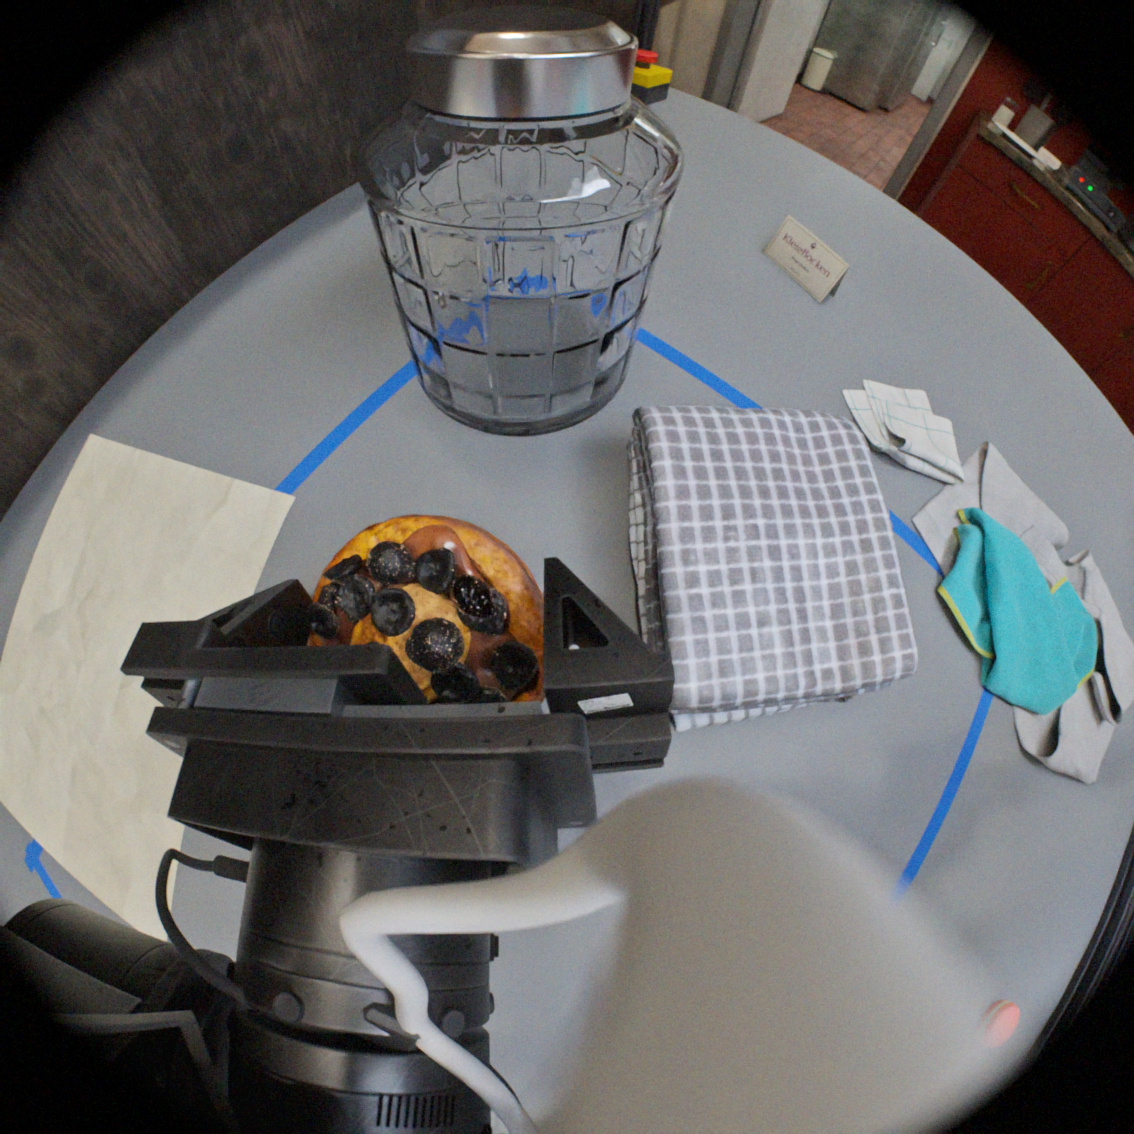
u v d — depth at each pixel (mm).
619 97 139
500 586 153
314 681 94
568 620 142
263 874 71
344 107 321
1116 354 887
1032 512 305
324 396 319
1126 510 362
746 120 526
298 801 77
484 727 82
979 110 889
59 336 245
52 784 213
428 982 65
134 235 252
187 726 84
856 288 401
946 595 292
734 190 439
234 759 83
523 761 83
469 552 152
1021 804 255
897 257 435
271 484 296
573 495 305
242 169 294
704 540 231
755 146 491
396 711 94
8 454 251
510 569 152
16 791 204
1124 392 941
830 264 355
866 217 459
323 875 70
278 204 356
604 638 124
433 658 131
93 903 192
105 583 264
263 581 276
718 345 354
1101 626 282
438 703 154
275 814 75
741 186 444
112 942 53
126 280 275
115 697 241
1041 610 275
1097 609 277
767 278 388
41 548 265
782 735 268
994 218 945
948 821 252
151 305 315
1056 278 913
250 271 361
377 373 326
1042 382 404
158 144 209
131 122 174
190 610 265
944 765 264
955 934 223
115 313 285
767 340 361
